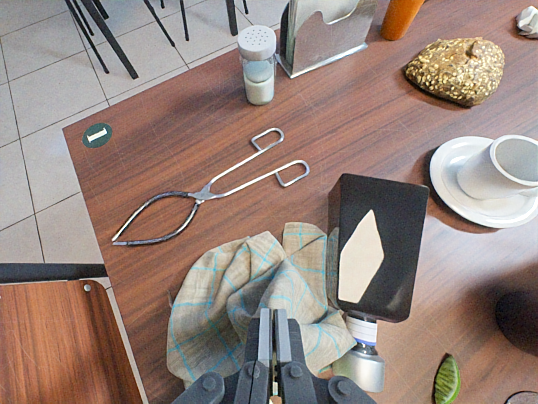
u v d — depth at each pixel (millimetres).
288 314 162
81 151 330
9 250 1080
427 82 313
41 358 230
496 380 207
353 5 311
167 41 1540
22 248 1079
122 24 1638
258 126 325
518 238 249
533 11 350
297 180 285
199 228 277
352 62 357
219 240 270
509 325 208
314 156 302
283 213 276
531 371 208
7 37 1673
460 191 268
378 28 380
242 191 290
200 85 360
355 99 331
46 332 247
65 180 1198
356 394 90
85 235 1081
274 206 280
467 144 278
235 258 241
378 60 354
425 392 207
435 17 380
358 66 353
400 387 210
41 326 246
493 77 289
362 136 308
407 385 210
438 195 272
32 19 1732
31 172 1231
